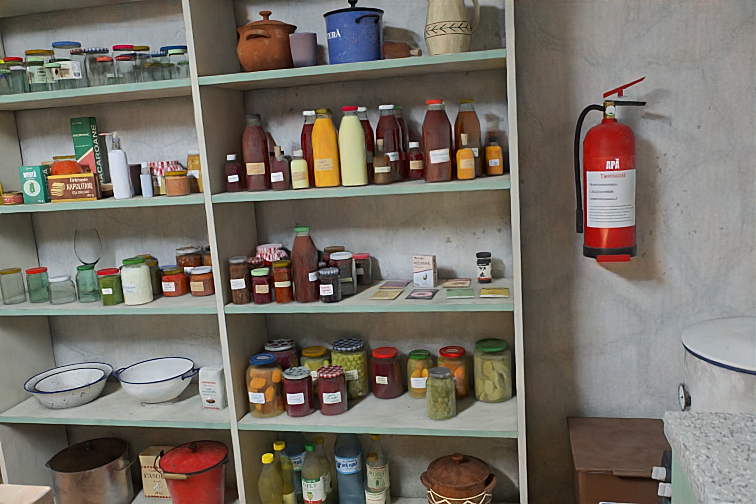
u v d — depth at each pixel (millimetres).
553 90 1975
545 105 1988
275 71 1812
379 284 2133
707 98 1897
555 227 2053
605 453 1878
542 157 2021
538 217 2059
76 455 2339
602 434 1993
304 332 2300
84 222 2392
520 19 1960
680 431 1049
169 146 2268
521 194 2055
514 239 1764
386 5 2029
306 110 2145
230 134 2065
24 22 2291
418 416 2007
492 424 1919
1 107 2181
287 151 2185
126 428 2527
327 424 1995
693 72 1891
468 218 2104
